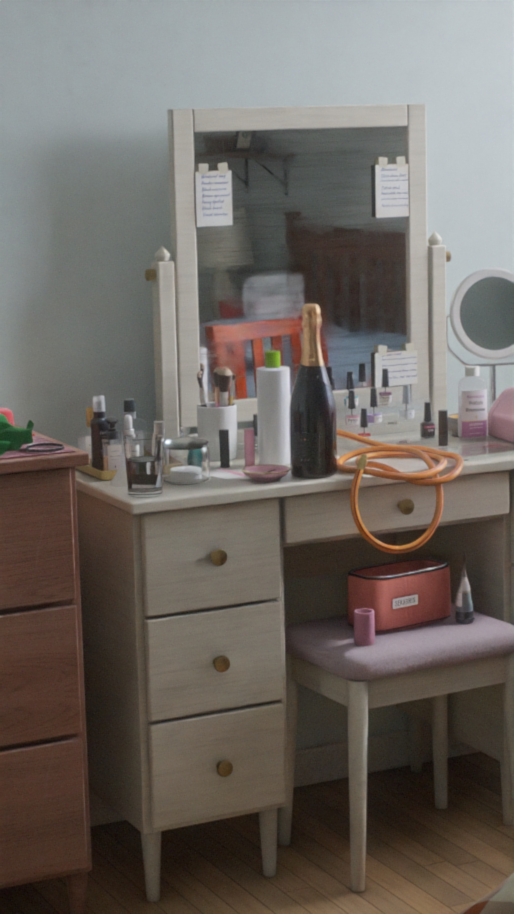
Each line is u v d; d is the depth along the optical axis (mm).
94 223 3759
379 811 3982
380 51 3980
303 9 3890
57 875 3416
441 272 4007
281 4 3867
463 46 4065
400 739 4236
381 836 3844
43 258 3724
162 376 3763
